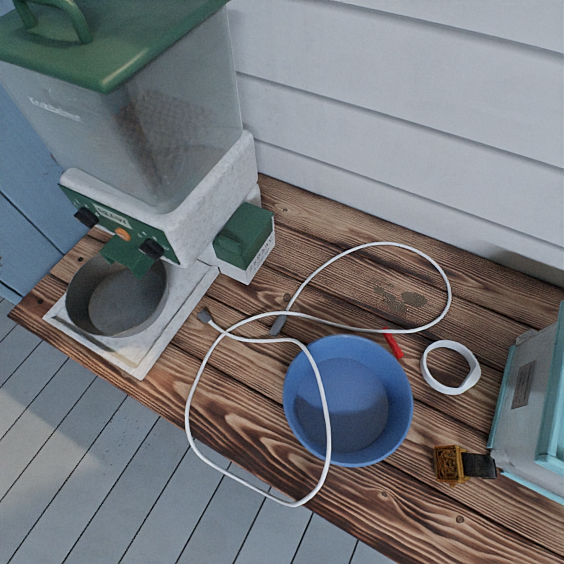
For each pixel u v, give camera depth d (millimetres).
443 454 392
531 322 504
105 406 722
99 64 259
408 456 422
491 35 337
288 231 598
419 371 473
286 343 499
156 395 467
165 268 502
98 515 626
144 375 472
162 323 506
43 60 265
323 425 434
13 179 517
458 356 482
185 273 547
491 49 346
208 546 599
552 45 319
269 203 631
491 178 456
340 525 389
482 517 389
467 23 339
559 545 372
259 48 470
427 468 415
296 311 523
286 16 419
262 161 651
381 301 527
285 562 585
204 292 534
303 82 479
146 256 473
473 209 508
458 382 464
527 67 343
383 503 399
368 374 464
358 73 432
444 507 395
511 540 377
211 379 476
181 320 504
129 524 618
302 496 405
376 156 518
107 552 598
